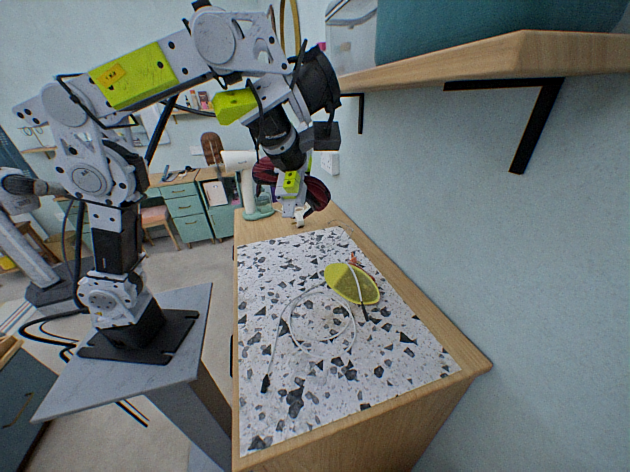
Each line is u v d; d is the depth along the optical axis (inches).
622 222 8.65
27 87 70.72
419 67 8.15
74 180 11.01
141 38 72.85
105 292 14.92
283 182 14.20
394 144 21.40
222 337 59.05
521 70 5.57
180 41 9.25
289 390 14.54
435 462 25.53
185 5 71.96
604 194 8.98
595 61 6.05
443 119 15.64
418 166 18.93
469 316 16.90
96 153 10.65
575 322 10.72
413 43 9.25
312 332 18.10
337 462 17.84
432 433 22.63
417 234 20.83
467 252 15.96
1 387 36.43
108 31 69.90
